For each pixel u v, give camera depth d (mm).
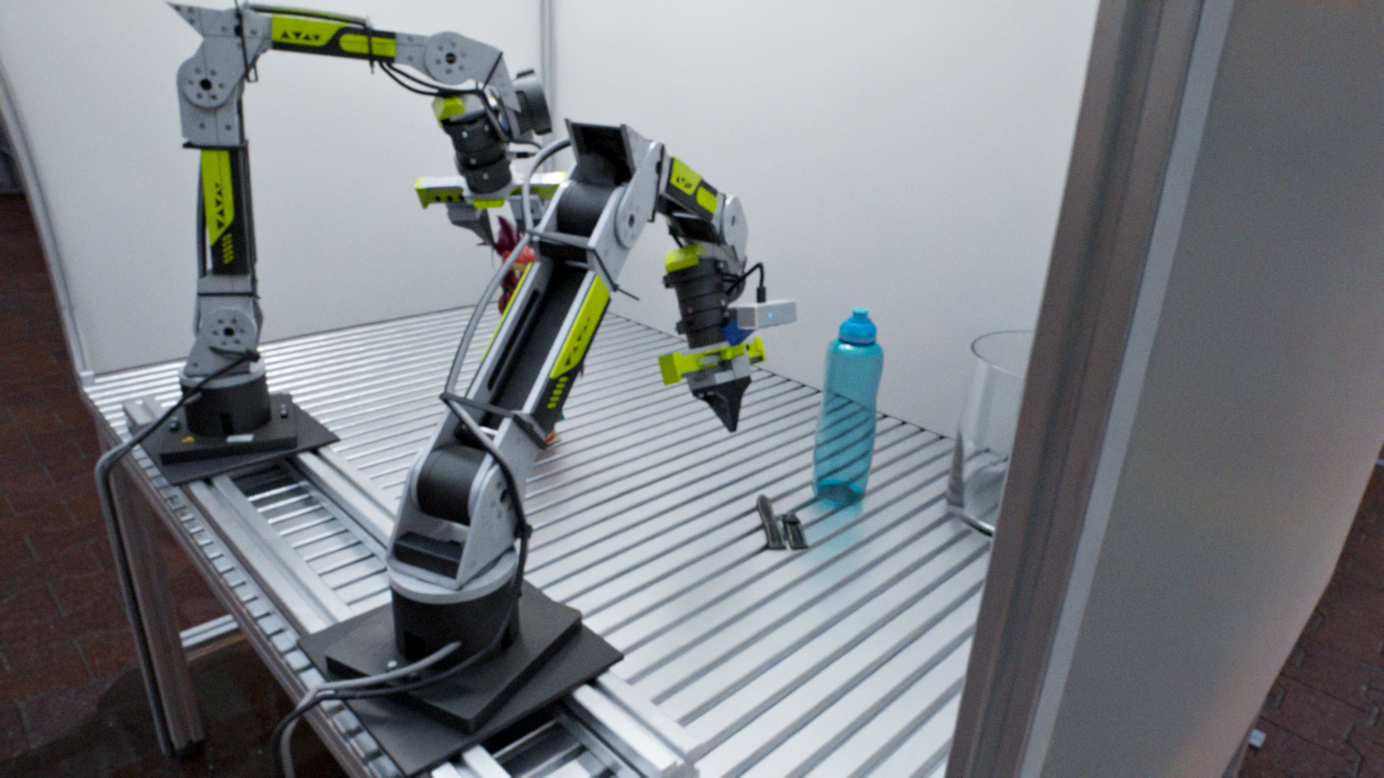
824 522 987
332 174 1451
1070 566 197
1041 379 190
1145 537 214
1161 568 240
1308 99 204
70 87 1163
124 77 1199
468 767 581
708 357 945
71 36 1150
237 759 1511
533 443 669
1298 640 2004
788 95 1294
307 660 721
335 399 1244
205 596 1942
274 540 819
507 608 628
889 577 890
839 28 1205
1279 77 181
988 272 1131
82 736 1542
